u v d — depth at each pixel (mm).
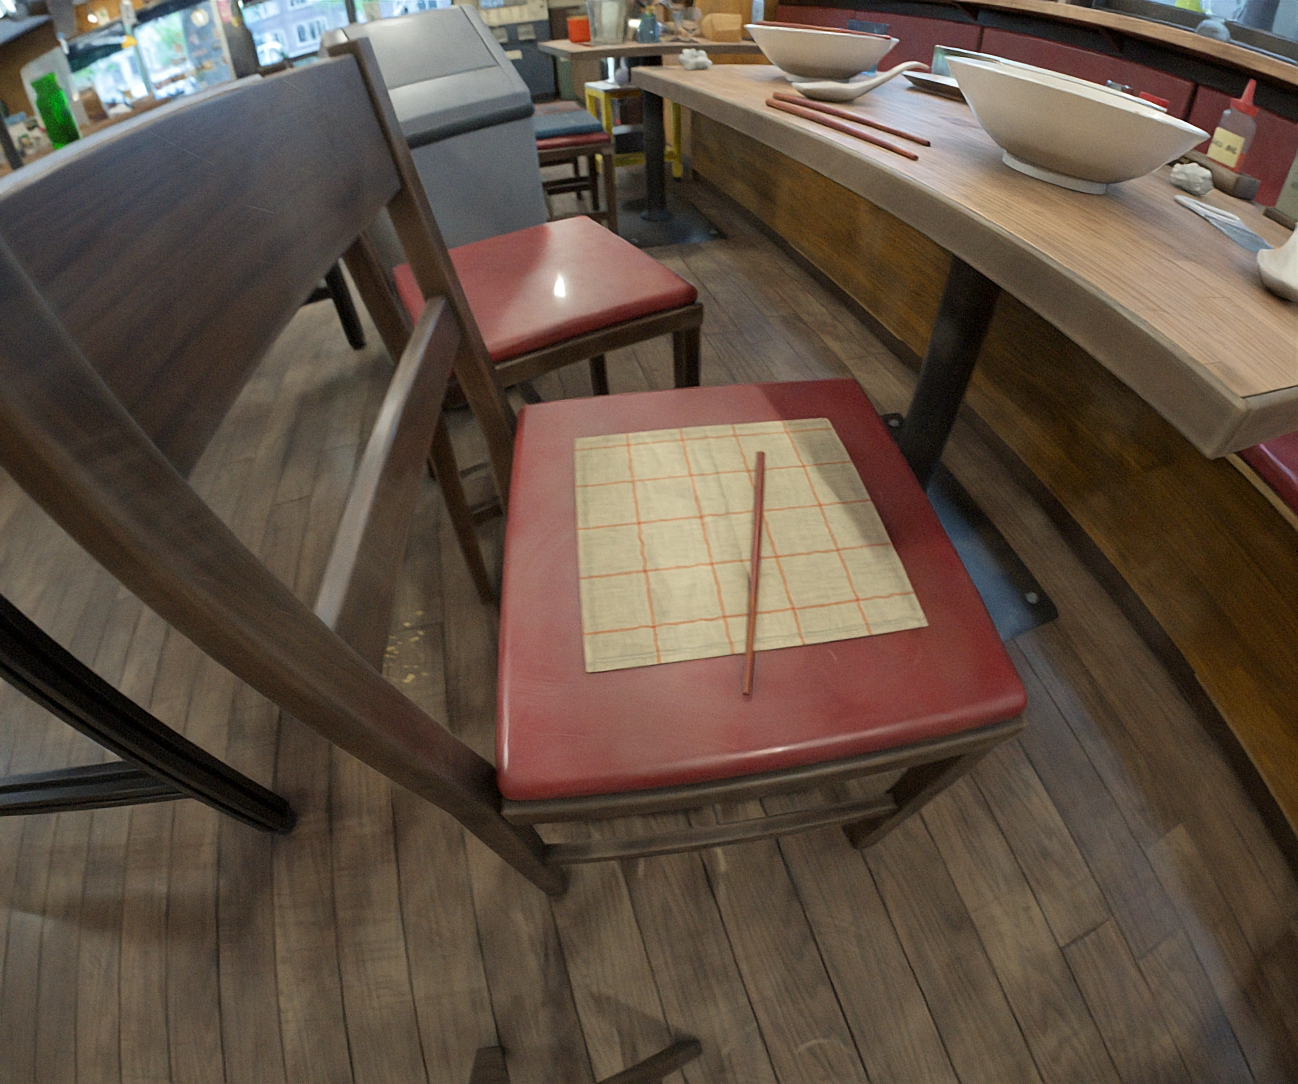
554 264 809
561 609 410
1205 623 716
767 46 606
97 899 558
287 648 190
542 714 357
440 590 966
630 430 541
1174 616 775
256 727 781
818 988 571
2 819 598
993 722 360
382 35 794
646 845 519
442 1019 538
